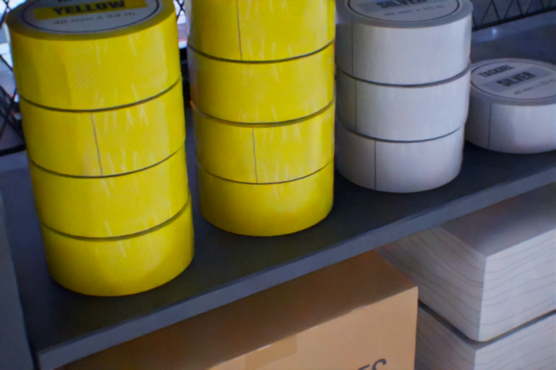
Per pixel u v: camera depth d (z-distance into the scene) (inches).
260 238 28.91
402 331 33.38
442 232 36.16
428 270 37.62
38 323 25.50
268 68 26.28
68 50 22.87
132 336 25.82
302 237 28.90
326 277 33.25
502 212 36.73
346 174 31.80
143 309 25.93
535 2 47.20
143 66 23.68
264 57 26.10
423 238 37.21
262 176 27.81
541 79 34.14
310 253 28.16
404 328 33.37
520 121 32.61
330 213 30.09
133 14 24.14
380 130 30.12
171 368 29.23
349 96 30.40
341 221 29.65
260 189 28.13
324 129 28.15
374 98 29.70
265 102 26.76
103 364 29.45
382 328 32.75
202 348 30.04
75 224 25.44
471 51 41.74
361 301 32.07
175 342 30.34
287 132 27.25
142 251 25.97
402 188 30.94
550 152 33.32
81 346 25.05
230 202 28.63
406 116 29.68
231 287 26.99
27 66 23.58
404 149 30.25
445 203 30.46
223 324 31.09
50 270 27.18
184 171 26.67
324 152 28.52
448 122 30.23
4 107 36.50
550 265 36.58
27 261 28.12
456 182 31.62
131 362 29.52
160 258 26.42
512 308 36.36
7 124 36.37
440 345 38.21
